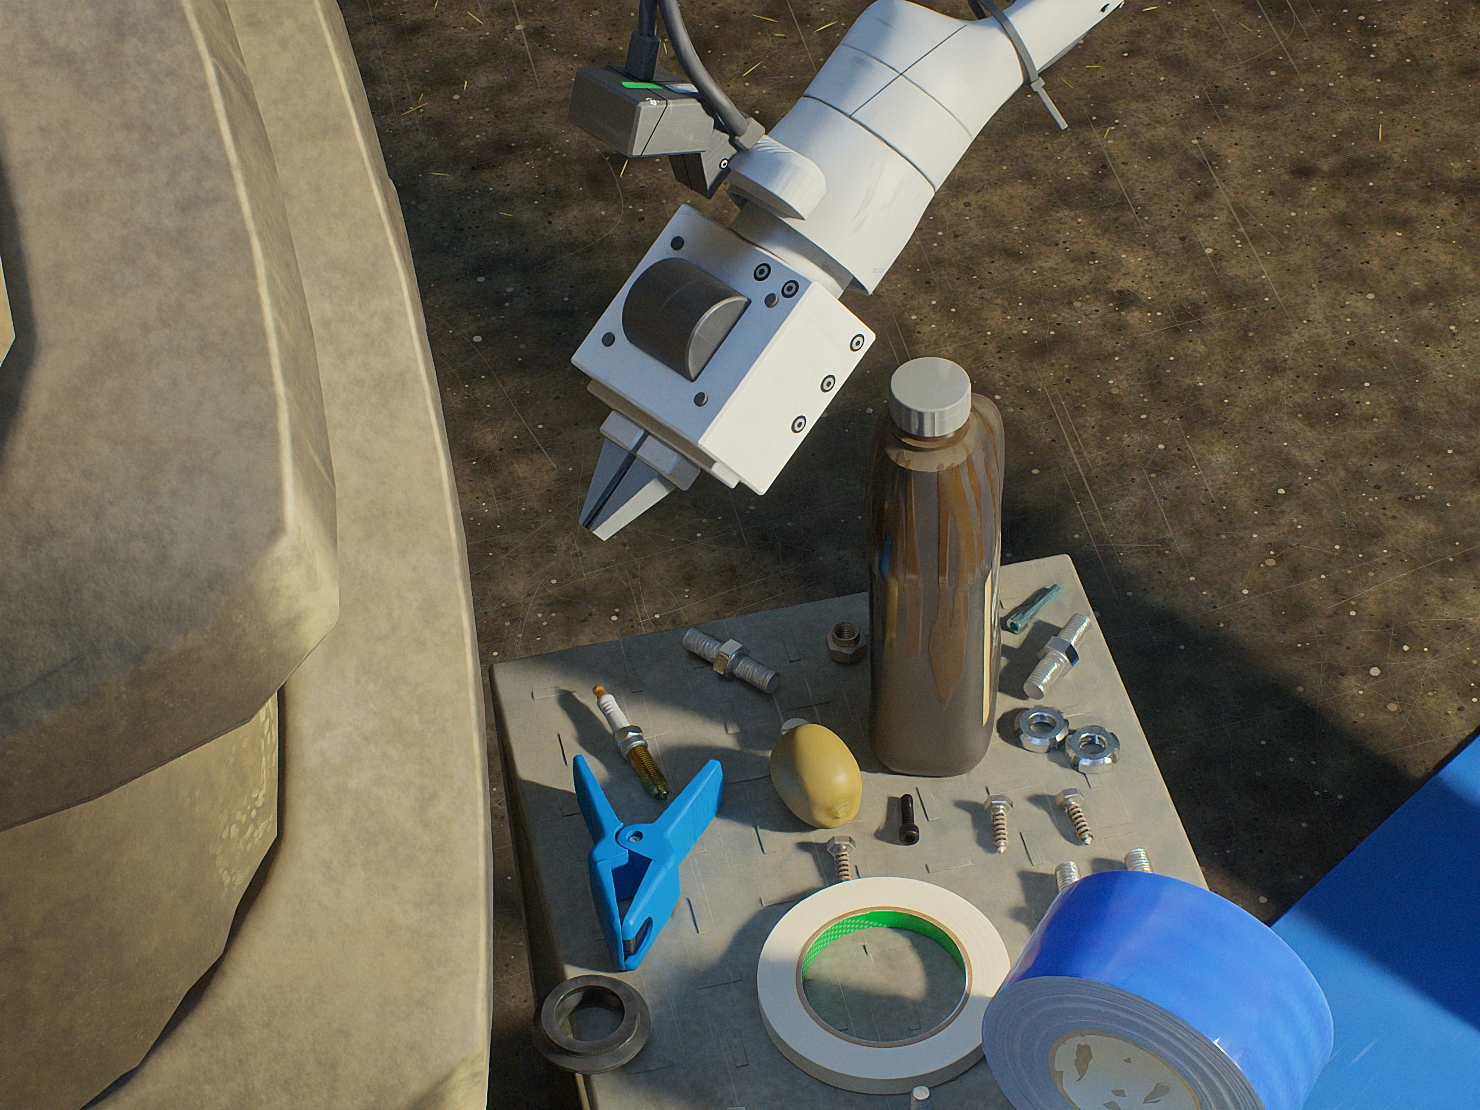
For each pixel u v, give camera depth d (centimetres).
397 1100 117.7
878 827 165.0
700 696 171.6
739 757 168.6
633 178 280.4
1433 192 275.0
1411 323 264.0
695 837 164.3
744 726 170.0
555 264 273.1
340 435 122.3
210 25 104.8
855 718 170.1
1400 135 280.4
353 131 123.0
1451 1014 215.9
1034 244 272.5
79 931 110.3
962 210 275.8
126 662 99.6
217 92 103.6
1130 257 270.9
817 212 140.1
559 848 164.9
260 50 121.8
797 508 252.3
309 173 122.6
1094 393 259.8
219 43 105.1
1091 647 172.9
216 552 99.5
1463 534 247.6
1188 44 290.2
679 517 252.1
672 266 141.6
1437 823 227.0
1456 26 290.5
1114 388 260.1
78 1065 114.3
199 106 103.3
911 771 166.5
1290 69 287.2
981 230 274.0
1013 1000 145.1
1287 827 228.8
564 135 284.8
